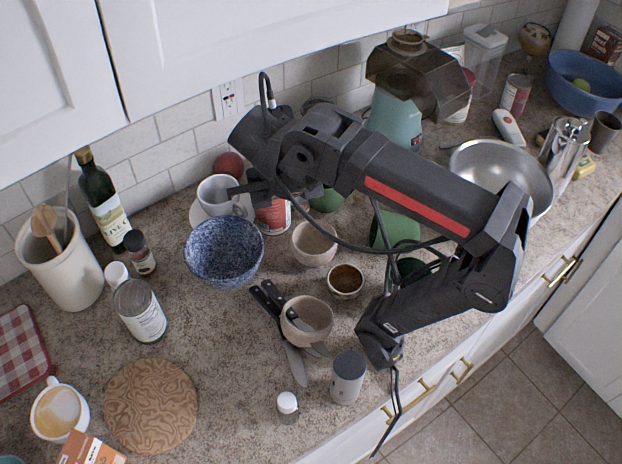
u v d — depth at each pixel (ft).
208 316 2.789
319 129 1.615
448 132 3.951
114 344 2.624
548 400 5.373
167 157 3.139
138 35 1.382
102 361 2.544
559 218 3.372
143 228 3.199
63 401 2.176
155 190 3.265
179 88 1.642
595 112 3.955
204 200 3.183
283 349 2.674
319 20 1.818
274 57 1.821
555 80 4.060
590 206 3.469
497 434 5.115
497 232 1.433
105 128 1.544
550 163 3.254
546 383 5.524
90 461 1.806
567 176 3.269
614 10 4.658
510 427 5.165
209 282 2.628
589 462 4.823
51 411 2.133
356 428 2.825
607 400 4.898
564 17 4.505
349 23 1.925
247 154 1.845
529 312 5.013
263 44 1.741
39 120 1.354
